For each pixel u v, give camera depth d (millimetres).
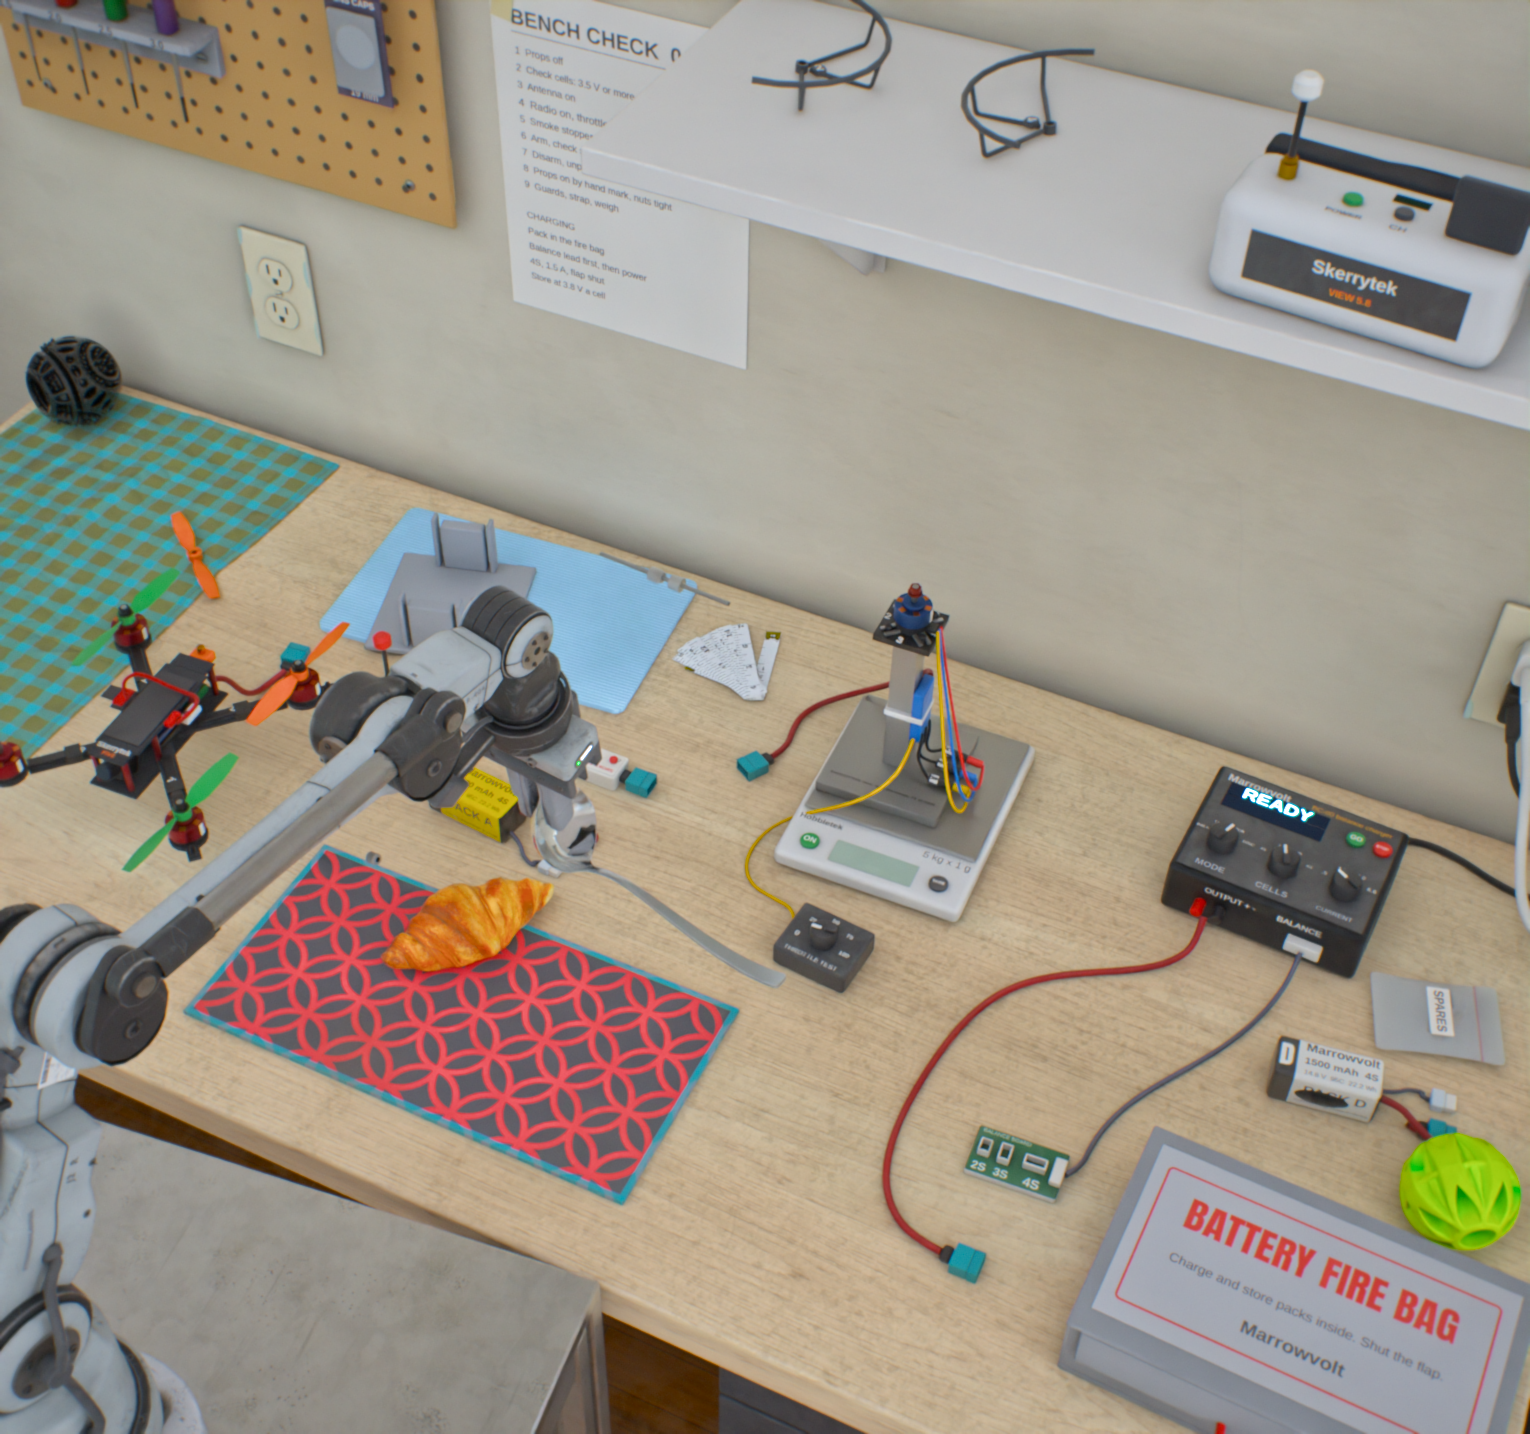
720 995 1434
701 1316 1256
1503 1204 1262
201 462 1852
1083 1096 1379
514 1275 1245
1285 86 1255
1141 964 1462
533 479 1790
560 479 1775
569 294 1628
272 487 1829
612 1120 1352
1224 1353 1174
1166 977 1454
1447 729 1526
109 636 1559
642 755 1600
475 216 1618
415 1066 1379
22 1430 997
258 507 1808
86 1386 1016
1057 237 1150
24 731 1602
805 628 1711
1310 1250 1223
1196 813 1502
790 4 1350
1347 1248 1225
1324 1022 1429
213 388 1902
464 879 1505
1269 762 1627
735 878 1512
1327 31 1221
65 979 893
